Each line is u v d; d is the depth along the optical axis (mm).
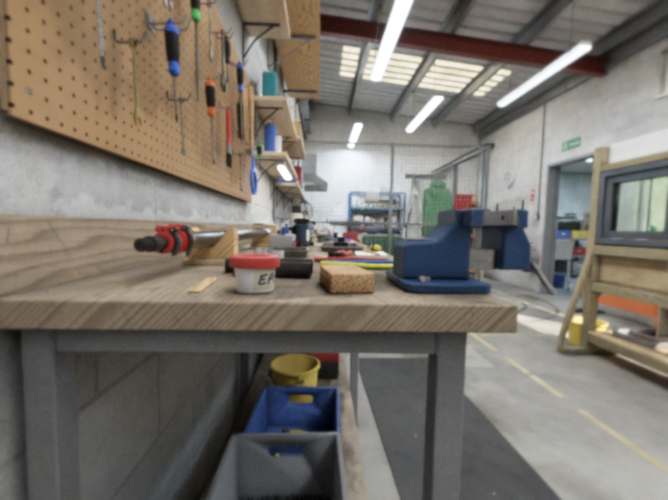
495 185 6799
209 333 429
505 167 6441
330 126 7329
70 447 453
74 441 461
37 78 434
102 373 612
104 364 618
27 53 419
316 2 2000
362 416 1738
